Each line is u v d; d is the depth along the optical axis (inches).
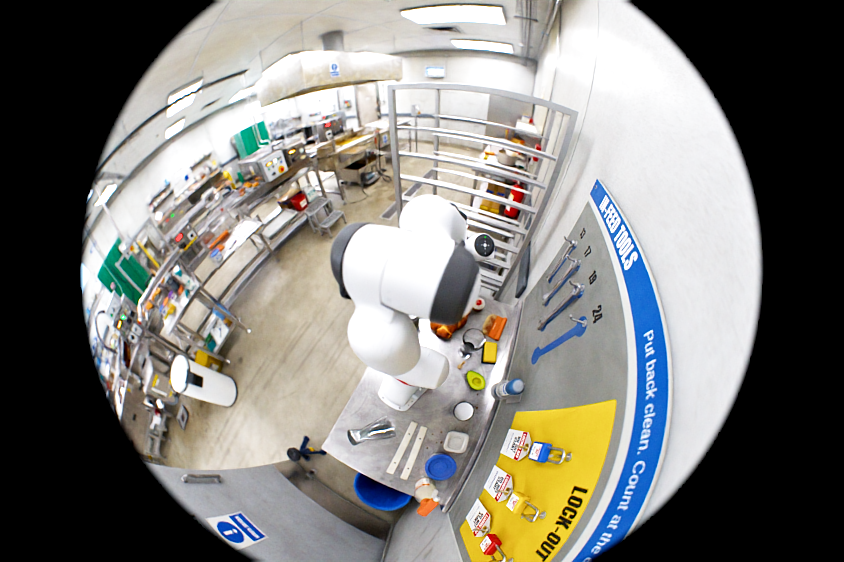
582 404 8.12
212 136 122.55
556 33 24.40
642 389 4.19
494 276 44.55
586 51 11.20
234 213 59.47
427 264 8.62
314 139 240.35
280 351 61.95
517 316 33.38
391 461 20.41
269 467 24.67
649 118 5.06
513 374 23.20
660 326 4.62
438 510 15.19
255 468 20.29
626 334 7.11
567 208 24.19
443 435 23.33
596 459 4.11
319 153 91.78
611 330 8.67
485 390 27.77
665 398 2.55
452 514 11.03
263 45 33.79
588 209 16.20
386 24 54.27
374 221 110.93
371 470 19.13
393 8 35.35
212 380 37.51
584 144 18.98
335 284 83.02
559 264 21.67
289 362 59.65
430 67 135.38
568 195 24.49
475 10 31.92
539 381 15.52
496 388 19.39
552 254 26.85
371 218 112.88
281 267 89.32
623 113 8.39
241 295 77.23
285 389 52.83
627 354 6.40
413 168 160.03
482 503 9.21
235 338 62.36
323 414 49.26
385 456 20.92
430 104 173.52
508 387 16.82
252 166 62.76
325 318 72.45
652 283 6.03
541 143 55.66
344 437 22.42
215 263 46.83
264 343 63.14
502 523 5.15
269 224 91.93
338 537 11.81
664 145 4.45
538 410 12.82
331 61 54.50
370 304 10.10
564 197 26.24
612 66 6.87
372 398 27.09
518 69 109.38
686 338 2.89
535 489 6.10
